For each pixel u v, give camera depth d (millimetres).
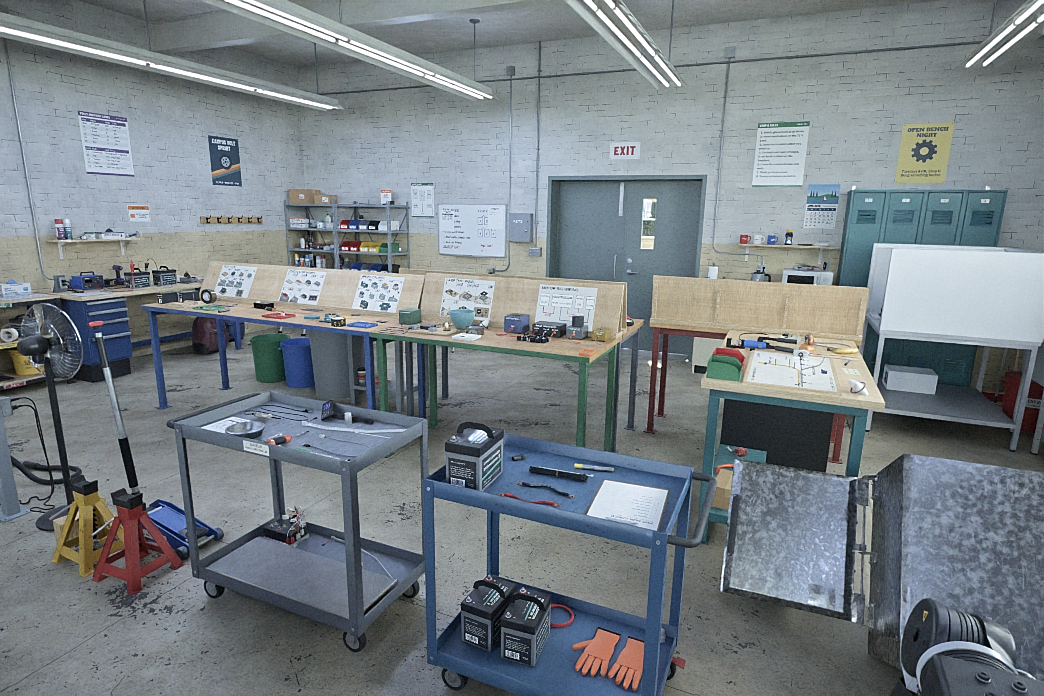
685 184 6989
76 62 5969
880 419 5167
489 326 4269
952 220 5431
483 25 6487
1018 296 4267
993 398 5722
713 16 6059
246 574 2537
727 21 6206
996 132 5531
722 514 3101
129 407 5124
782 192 6350
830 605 2437
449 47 7379
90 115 6134
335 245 8336
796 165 6243
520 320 3996
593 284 4015
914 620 784
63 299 5719
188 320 7402
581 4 3700
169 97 6879
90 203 6227
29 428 4603
